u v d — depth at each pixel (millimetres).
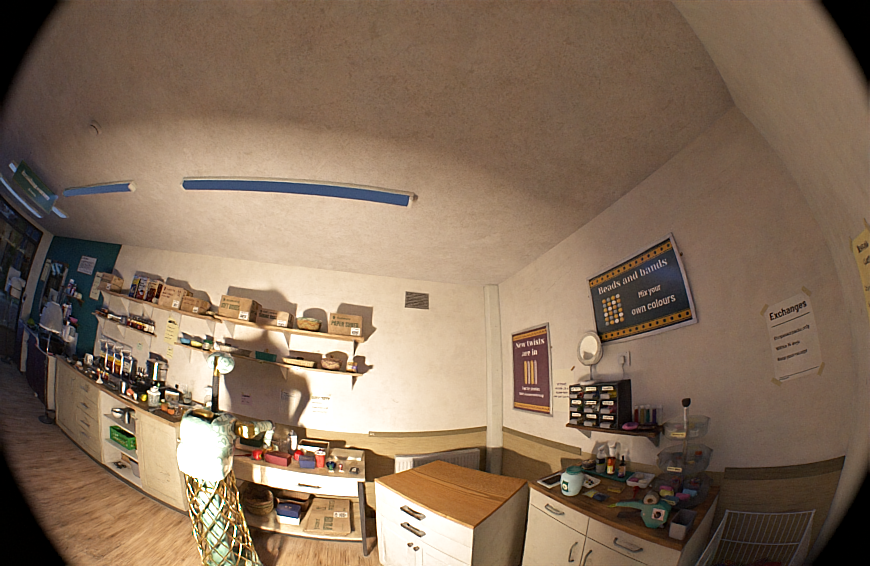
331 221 1483
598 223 1345
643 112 624
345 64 573
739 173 444
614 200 1191
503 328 2390
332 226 1539
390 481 1154
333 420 1764
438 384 2159
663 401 744
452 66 610
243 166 925
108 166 498
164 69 306
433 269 2229
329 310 2110
